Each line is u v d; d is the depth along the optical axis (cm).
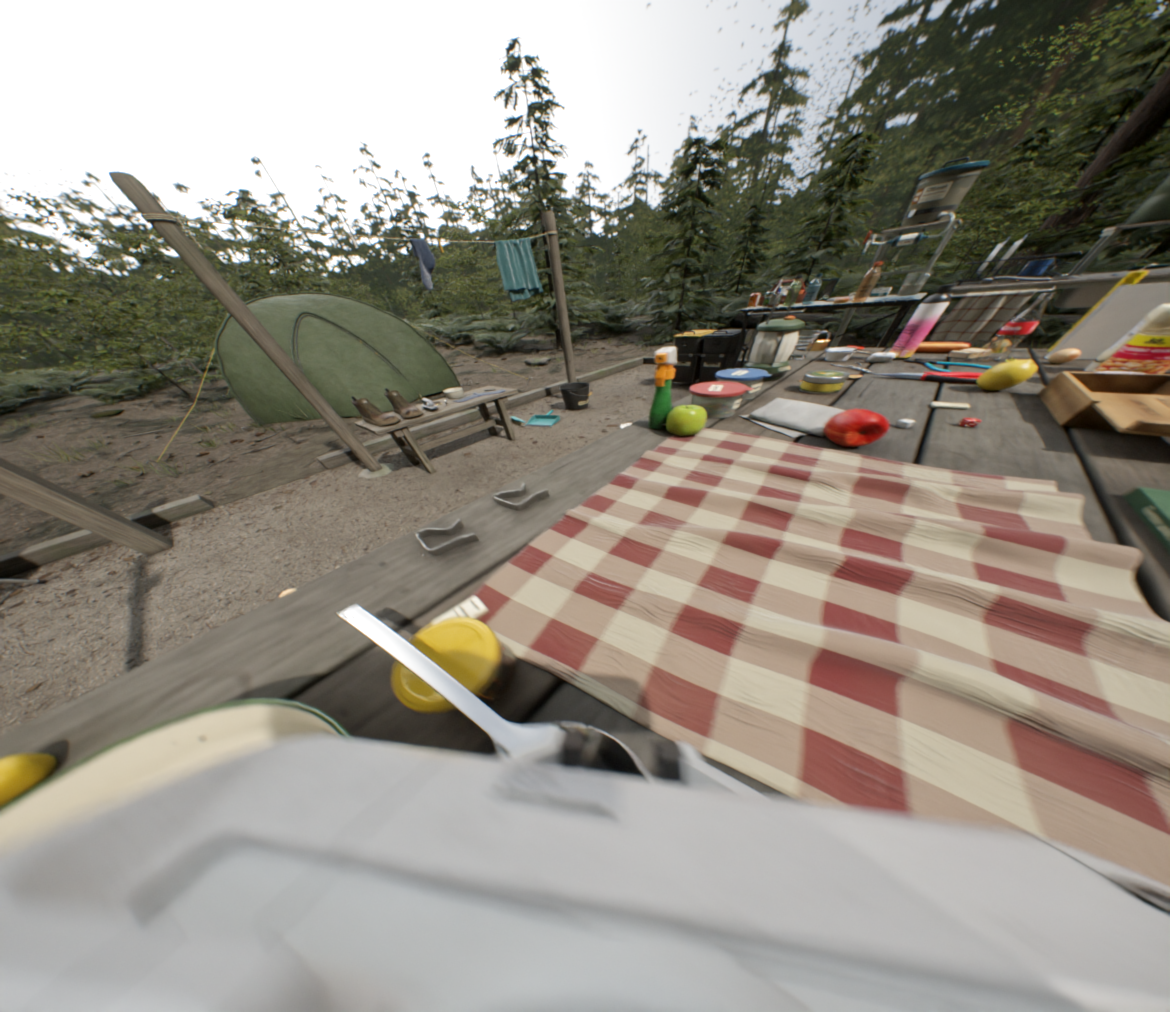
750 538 31.5
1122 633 20.9
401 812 6.2
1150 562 26.6
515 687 23.0
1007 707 18.0
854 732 18.8
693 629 25.4
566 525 38.6
